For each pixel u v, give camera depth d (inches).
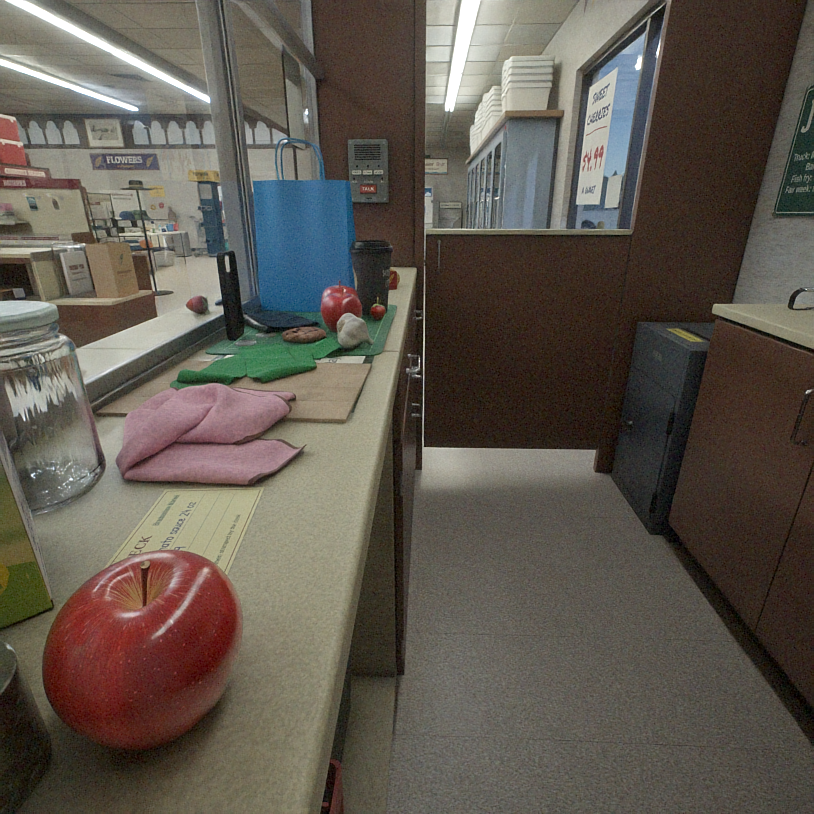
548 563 67.74
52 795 7.74
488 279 79.11
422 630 56.95
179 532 14.02
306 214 41.51
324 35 68.22
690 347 64.17
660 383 70.84
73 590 11.90
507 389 85.95
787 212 66.85
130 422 19.65
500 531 74.62
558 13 173.42
